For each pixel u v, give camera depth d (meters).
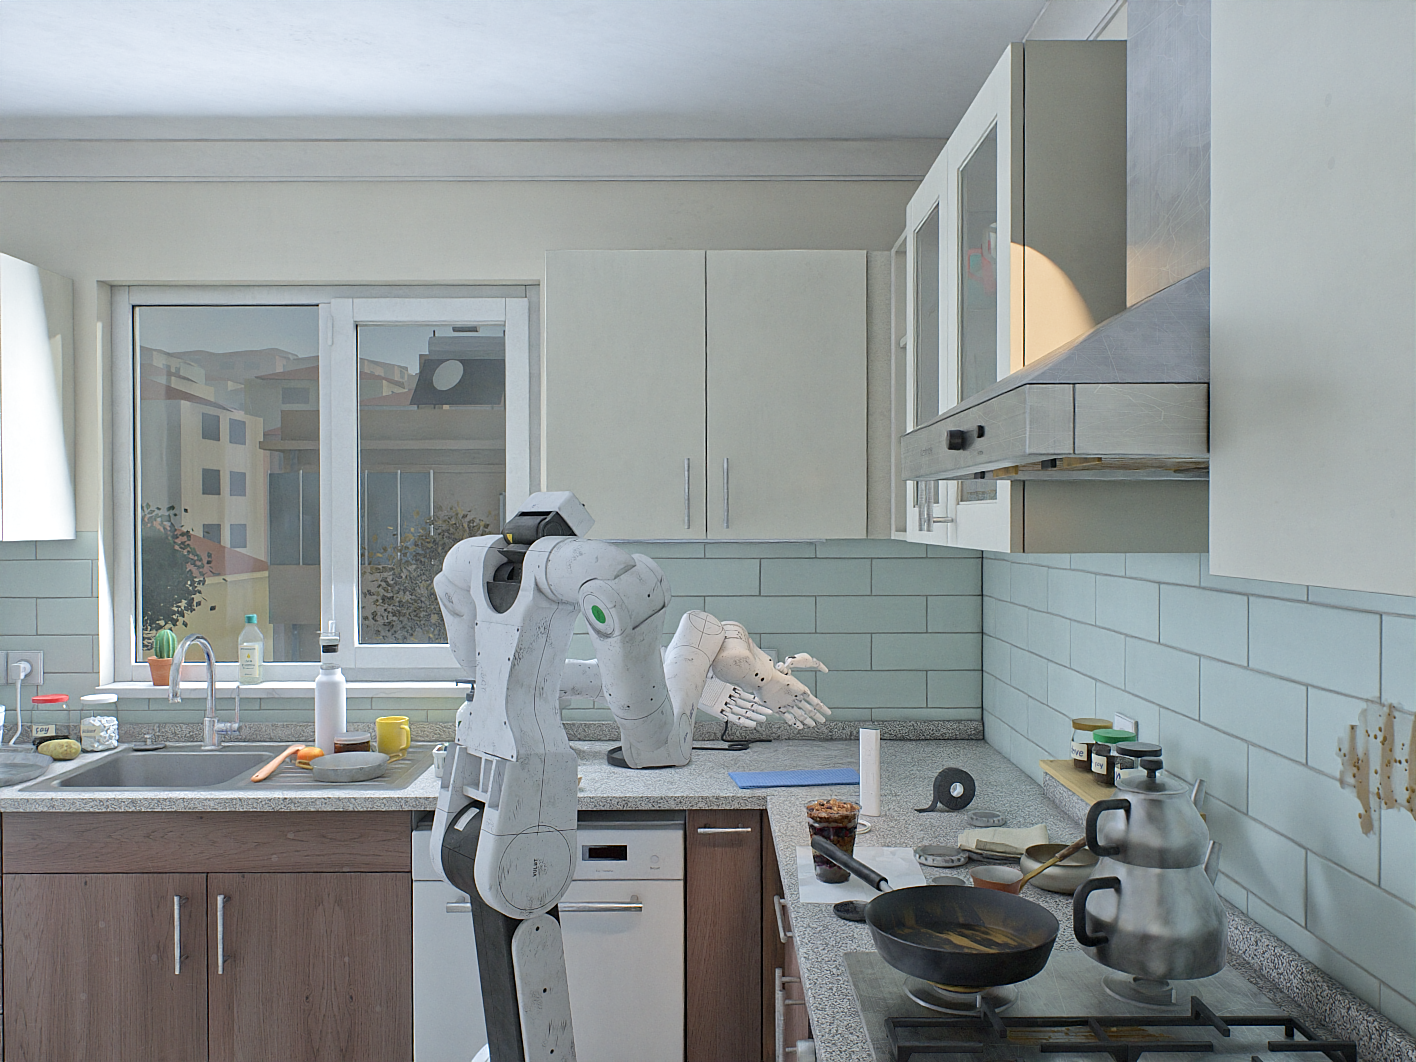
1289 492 0.787
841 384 2.680
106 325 3.051
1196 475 1.487
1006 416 0.977
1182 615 1.744
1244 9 0.852
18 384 2.758
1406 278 0.655
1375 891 1.240
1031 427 0.915
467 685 3.005
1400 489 0.661
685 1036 2.499
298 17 2.210
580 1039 2.441
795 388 2.680
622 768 2.666
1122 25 1.991
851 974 1.441
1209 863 1.443
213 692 2.890
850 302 2.678
